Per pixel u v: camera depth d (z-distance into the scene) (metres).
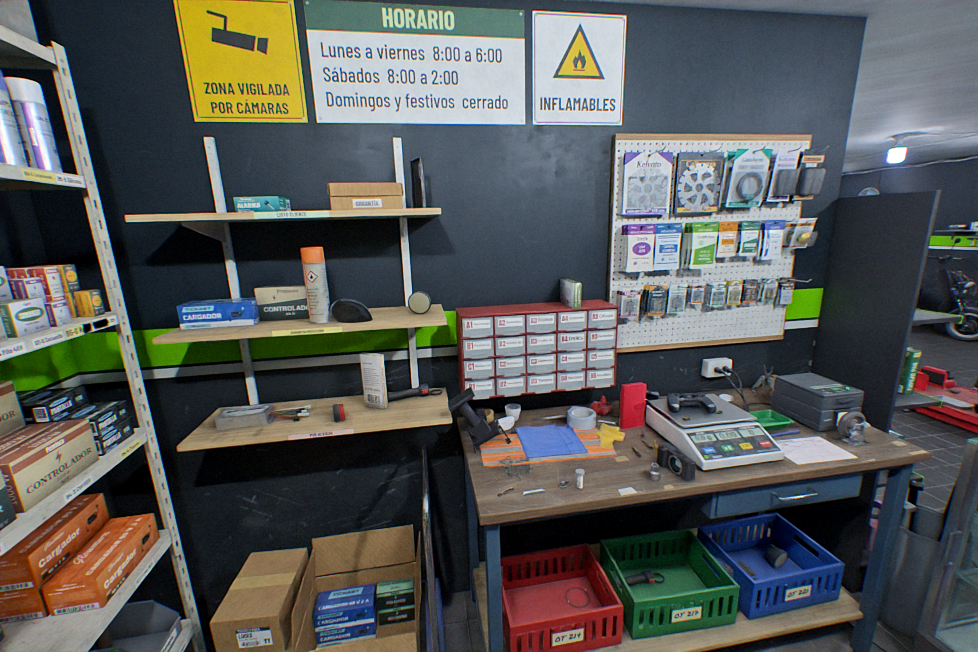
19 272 0.943
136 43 1.258
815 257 1.825
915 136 4.120
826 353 1.876
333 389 1.597
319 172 1.421
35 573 0.955
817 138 1.700
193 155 1.348
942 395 3.353
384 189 1.245
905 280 1.553
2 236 1.203
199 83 1.305
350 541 1.585
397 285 1.550
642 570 1.759
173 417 1.521
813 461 1.315
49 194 1.307
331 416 1.424
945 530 1.359
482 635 1.525
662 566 1.777
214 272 1.436
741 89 1.601
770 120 1.649
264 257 1.452
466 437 1.536
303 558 1.492
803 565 1.731
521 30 1.424
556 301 1.670
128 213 1.354
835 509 1.884
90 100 1.271
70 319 0.961
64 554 1.033
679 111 1.580
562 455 1.388
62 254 1.349
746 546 1.853
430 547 1.261
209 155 1.343
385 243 1.509
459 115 1.452
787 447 1.400
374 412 1.445
